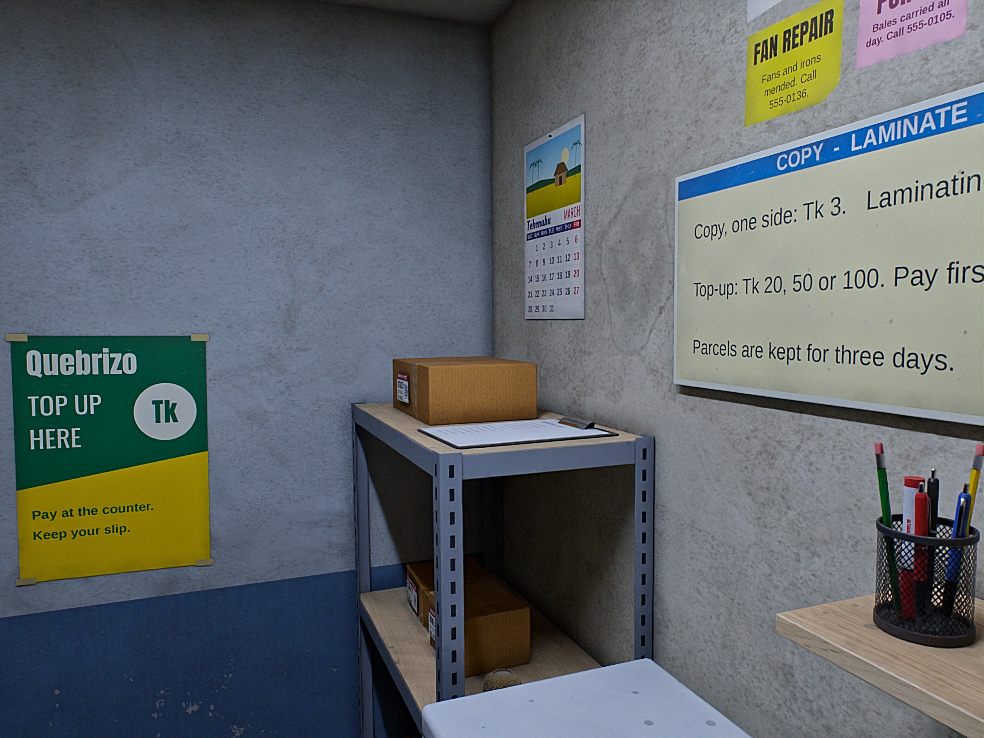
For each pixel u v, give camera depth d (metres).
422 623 1.665
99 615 1.677
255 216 1.743
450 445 1.208
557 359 1.622
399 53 1.844
